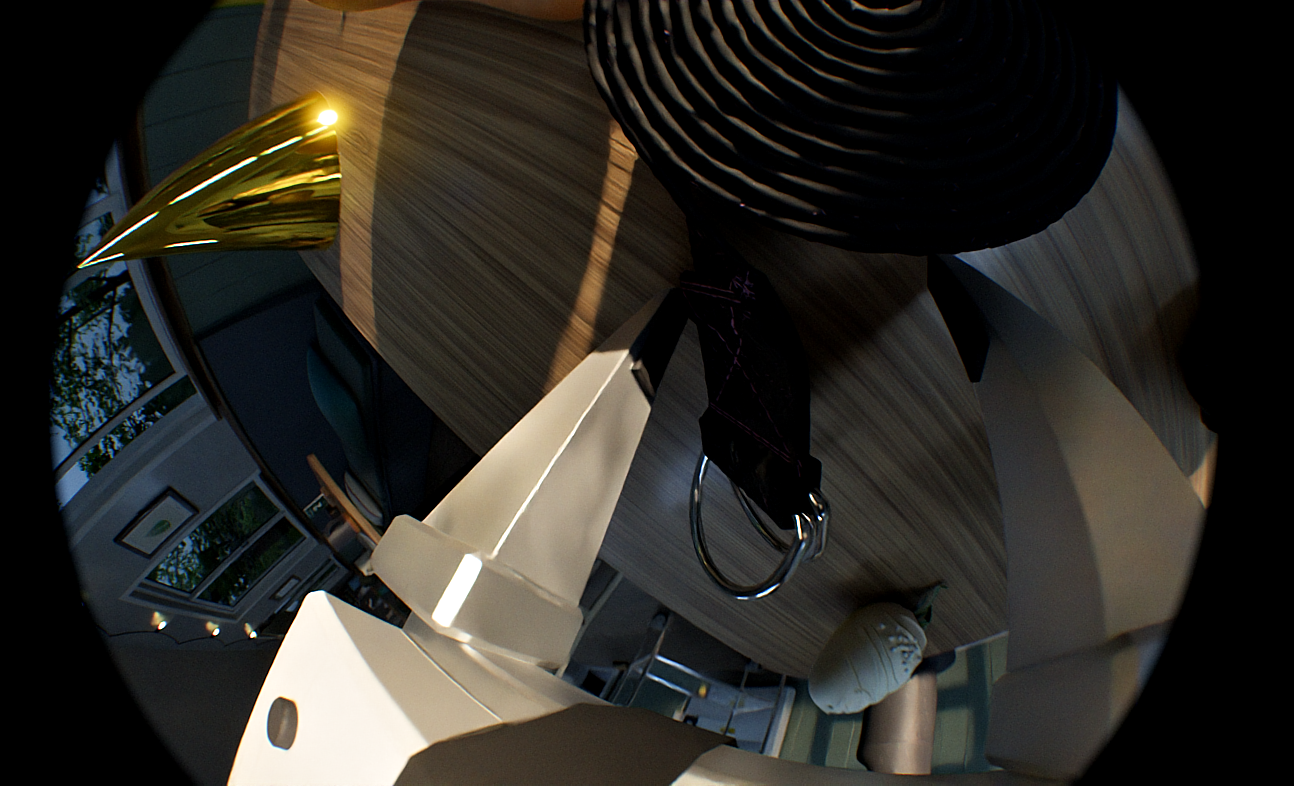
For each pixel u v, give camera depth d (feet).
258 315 2.472
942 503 0.287
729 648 5.949
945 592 0.336
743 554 0.460
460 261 0.403
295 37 0.272
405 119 0.316
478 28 0.222
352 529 2.862
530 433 0.200
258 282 2.369
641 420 0.242
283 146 0.314
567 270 0.347
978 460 0.248
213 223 0.280
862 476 0.319
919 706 0.642
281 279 2.647
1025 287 0.164
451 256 0.406
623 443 0.223
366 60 0.276
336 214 0.466
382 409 3.983
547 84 0.243
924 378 0.245
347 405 3.309
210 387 2.350
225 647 4.223
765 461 0.244
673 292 0.287
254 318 2.443
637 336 0.243
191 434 2.273
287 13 0.233
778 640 0.554
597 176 0.280
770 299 0.178
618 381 0.221
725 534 0.453
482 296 0.418
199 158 0.211
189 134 0.779
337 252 0.534
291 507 5.255
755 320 0.181
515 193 0.322
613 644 8.672
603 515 0.203
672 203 0.269
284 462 4.259
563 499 0.176
